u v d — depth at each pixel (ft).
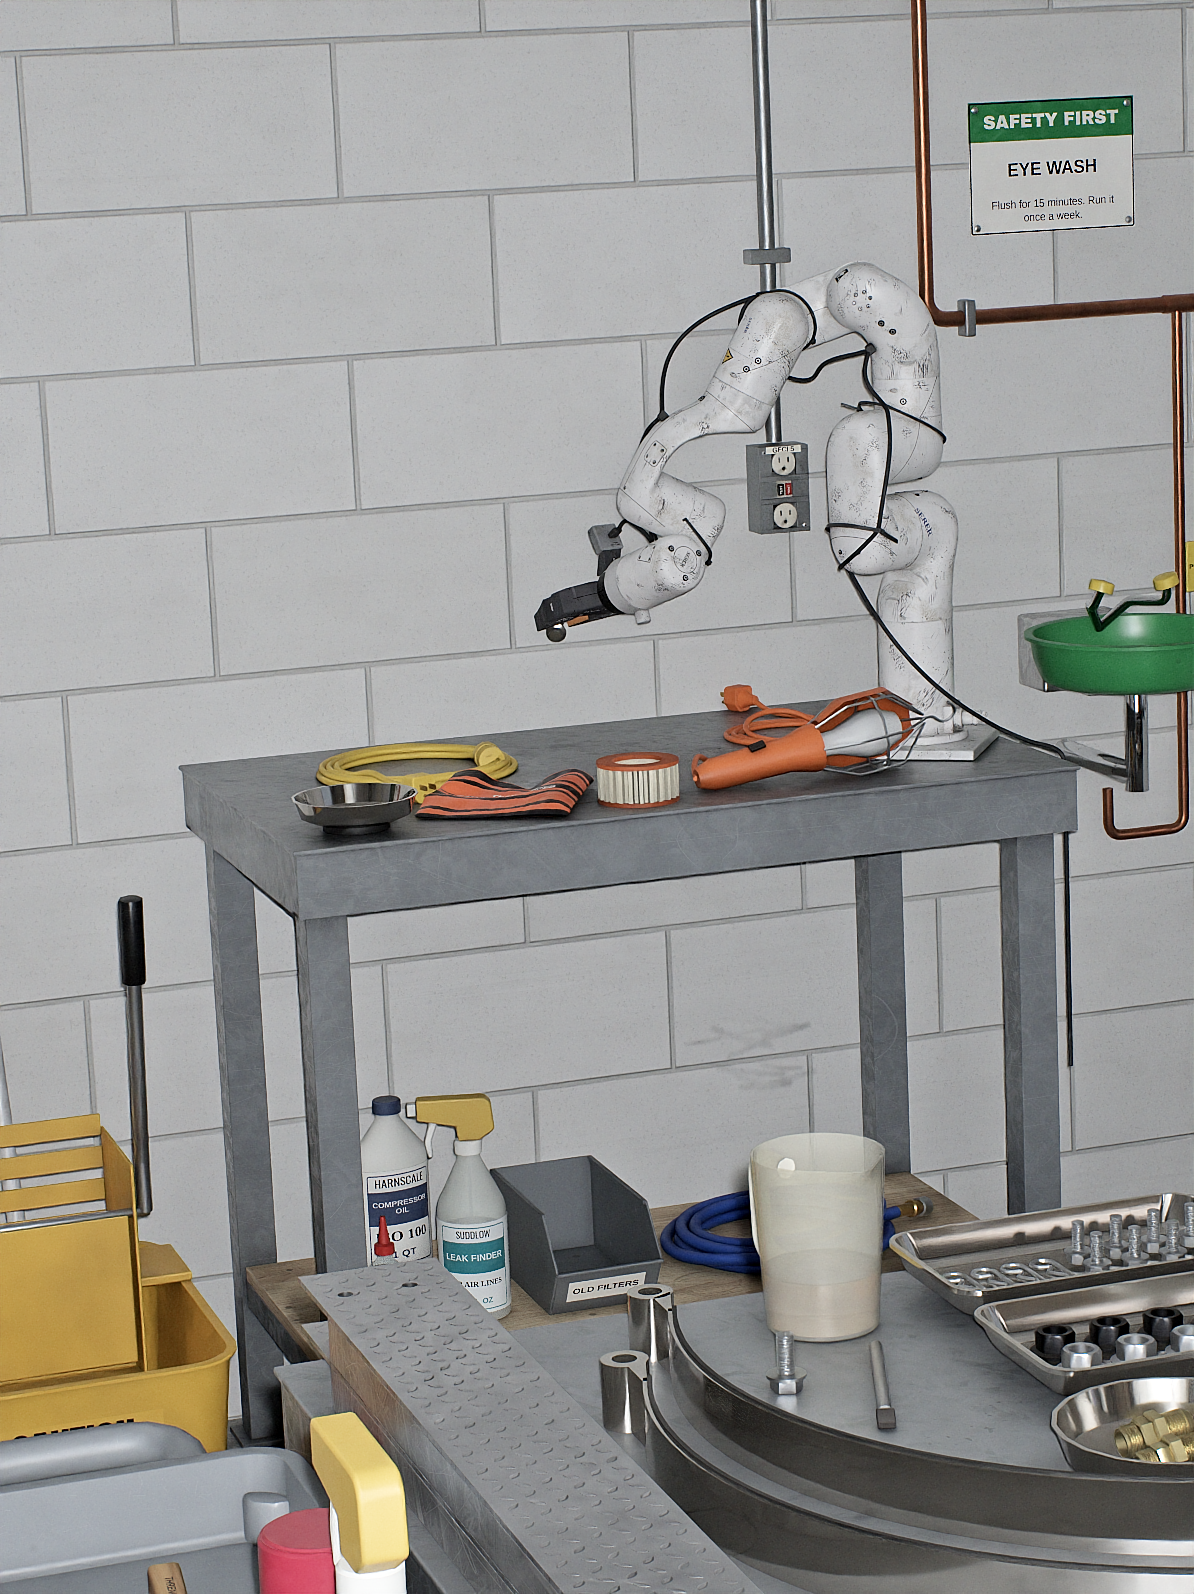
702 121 16.248
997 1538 7.232
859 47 16.424
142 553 15.771
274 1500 7.932
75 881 15.915
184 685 15.925
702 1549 6.693
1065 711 17.293
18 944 15.881
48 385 15.524
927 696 15.361
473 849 14.260
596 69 16.055
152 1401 13.376
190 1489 7.940
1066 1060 17.601
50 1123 14.555
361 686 16.179
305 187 15.733
